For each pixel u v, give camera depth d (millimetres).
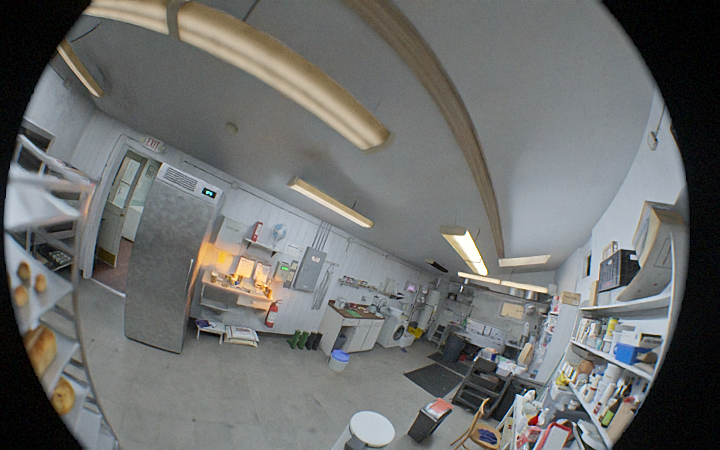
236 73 786
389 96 884
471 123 832
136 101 773
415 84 765
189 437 436
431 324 5429
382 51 629
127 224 2414
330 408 1476
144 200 3258
